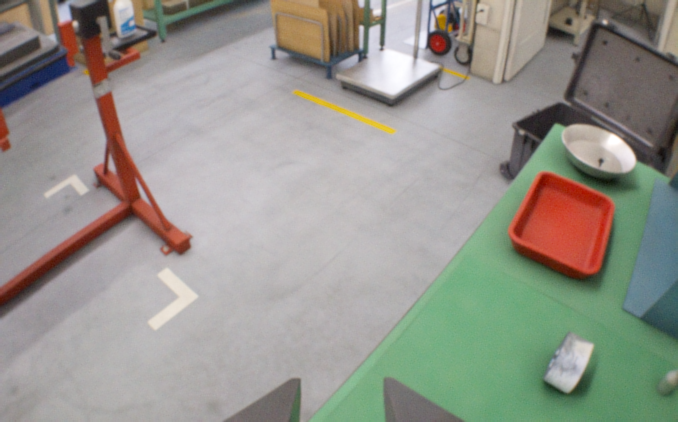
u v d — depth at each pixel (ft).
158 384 4.294
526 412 1.377
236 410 4.141
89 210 6.335
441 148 7.596
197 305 5.113
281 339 4.804
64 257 5.510
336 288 5.354
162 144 7.670
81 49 5.424
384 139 7.775
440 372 1.520
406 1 14.302
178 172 7.048
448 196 6.645
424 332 1.651
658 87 5.914
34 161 7.365
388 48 10.942
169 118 8.355
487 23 8.969
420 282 5.424
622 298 1.737
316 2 8.920
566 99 7.137
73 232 5.963
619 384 1.414
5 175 7.047
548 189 2.281
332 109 8.545
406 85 8.643
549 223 2.095
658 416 1.282
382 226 6.159
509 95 9.205
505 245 2.000
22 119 8.683
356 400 1.443
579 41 12.477
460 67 10.195
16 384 4.012
